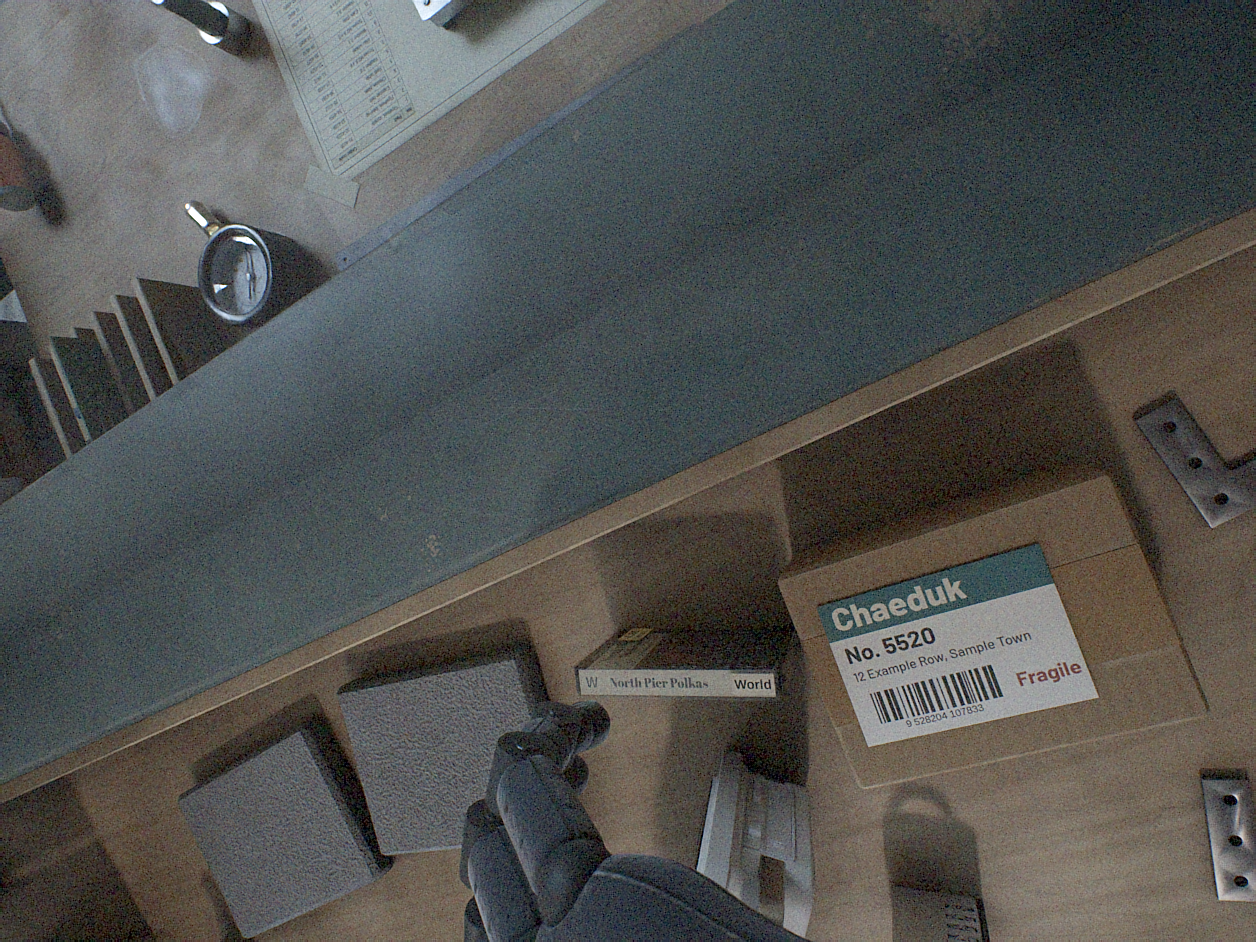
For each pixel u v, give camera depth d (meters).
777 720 0.427
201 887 0.595
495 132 0.512
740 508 0.423
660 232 0.225
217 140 0.593
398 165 0.540
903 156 0.201
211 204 0.601
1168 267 0.288
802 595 0.356
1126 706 0.314
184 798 0.562
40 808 0.654
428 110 0.528
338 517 0.275
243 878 0.548
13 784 0.552
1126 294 0.293
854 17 0.202
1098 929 0.381
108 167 0.634
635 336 0.231
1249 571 0.346
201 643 0.304
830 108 0.206
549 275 0.239
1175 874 0.367
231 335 0.606
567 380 0.240
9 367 0.831
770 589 0.421
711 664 0.373
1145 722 0.313
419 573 0.265
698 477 0.357
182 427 0.297
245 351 0.283
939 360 0.317
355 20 0.541
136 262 0.633
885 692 0.346
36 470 0.797
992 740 0.333
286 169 0.573
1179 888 0.367
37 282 0.676
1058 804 0.382
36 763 0.347
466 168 0.522
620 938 0.139
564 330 0.239
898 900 0.400
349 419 0.269
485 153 0.516
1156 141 0.182
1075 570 0.316
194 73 0.595
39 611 0.335
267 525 0.287
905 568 0.339
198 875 0.595
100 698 0.327
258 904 0.546
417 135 0.533
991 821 0.393
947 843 0.401
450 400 0.255
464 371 0.252
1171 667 0.308
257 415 0.283
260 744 0.561
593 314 0.235
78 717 0.333
